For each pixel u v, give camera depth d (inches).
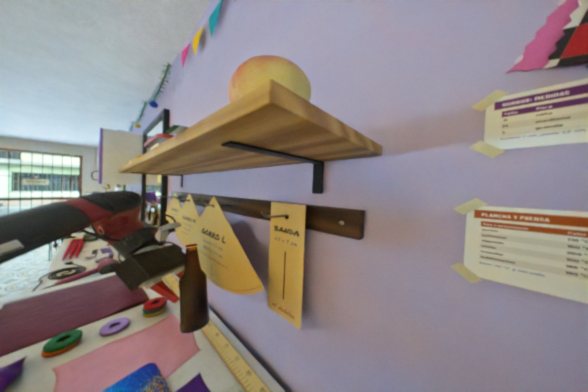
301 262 12.68
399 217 9.85
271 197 17.02
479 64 7.88
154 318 21.88
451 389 8.33
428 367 8.91
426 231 9.04
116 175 57.97
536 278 6.75
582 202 6.16
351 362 11.55
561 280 6.39
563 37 6.26
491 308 7.53
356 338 11.35
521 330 7.00
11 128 92.99
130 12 28.81
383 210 10.40
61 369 15.64
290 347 15.11
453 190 8.39
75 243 53.87
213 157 12.36
